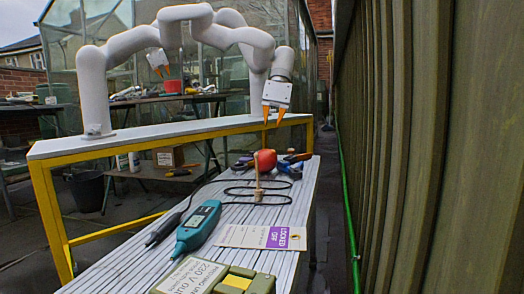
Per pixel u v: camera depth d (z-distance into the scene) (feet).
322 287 3.058
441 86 0.609
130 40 2.562
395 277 1.009
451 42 0.578
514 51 0.346
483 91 0.431
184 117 6.670
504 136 0.363
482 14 0.435
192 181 4.531
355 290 1.698
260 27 34.679
